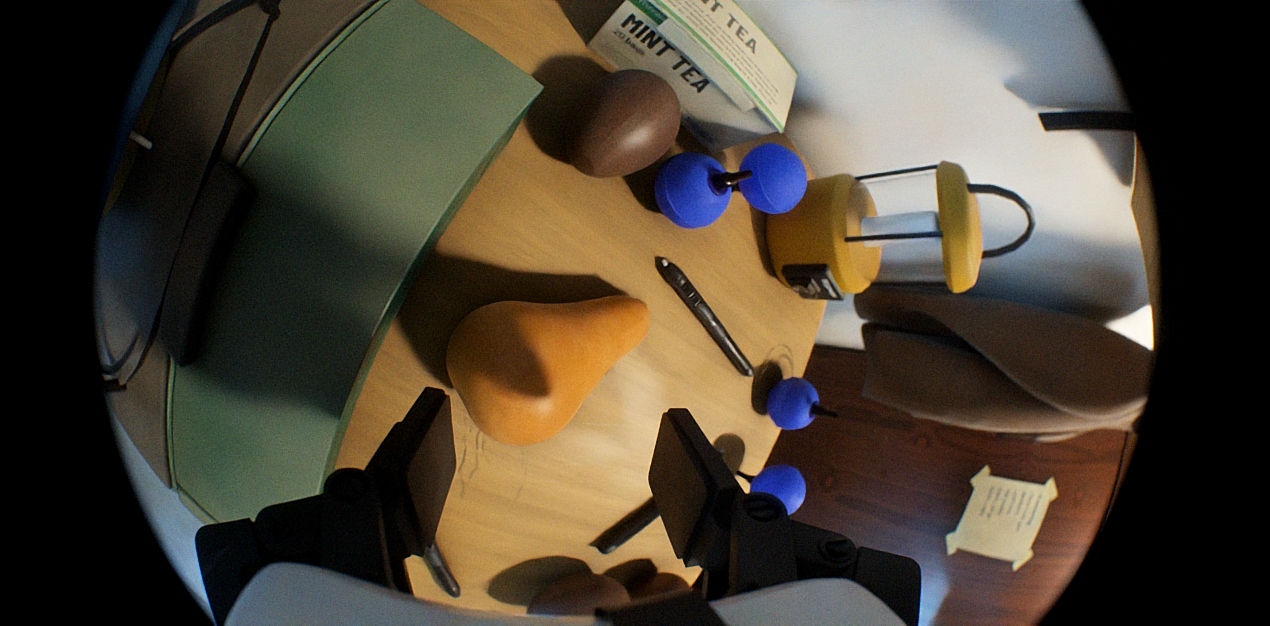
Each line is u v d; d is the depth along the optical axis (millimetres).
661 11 153
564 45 197
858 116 258
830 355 784
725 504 66
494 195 180
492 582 169
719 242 264
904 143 247
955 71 146
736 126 220
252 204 62
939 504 360
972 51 118
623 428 222
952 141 202
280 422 67
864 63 205
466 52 100
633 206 225
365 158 85
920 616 217
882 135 258
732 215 272
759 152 207
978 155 188
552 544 194
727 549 59
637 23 171
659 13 158
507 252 184
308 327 76
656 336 235
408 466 54
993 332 240
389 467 51
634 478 227
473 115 104
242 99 50
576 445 205
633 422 226
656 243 234
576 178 204
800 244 260
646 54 193
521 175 187
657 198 213
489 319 134
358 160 84
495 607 167
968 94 152
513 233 186
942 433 442
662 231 237
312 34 62
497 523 176
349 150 82
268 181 66
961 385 273
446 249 167
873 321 460
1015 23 61
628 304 191
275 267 69
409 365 156
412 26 87
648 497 234
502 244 183
